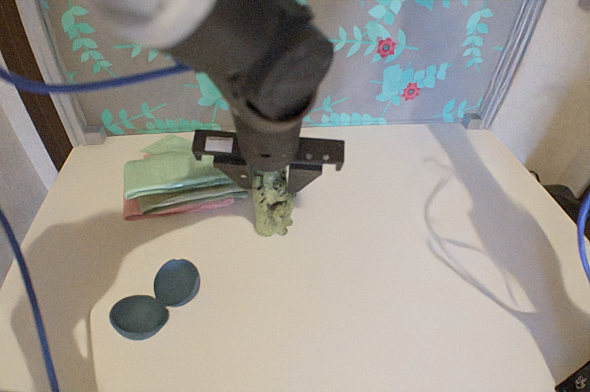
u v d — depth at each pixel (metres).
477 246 0.451
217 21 0.122
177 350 0.335
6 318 0.343
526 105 0.876
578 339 0.349
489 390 0.313
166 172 0.495
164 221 0.463
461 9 0.525
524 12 0.523
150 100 0.574
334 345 0.347
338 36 0.539
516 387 0.313
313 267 0.417
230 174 0.363
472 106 0.670
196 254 0.425
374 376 0.324
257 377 0.320
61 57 0.493
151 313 0.359
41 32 0.438
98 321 0.352
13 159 0.725
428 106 0.658
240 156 0.317
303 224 0.469
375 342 0.350
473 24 0.545
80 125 0.559
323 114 0.642
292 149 0.287
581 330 0.357
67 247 0.422
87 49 0.495
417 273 0.416
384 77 0.602
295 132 0.261
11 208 0.710
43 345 0.211
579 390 0.291
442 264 0.428
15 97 0.674
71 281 0.386
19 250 0.209
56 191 0.499
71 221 0.455
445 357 0.339
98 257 0.414
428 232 0.467
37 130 0.724
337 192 0.521
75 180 0.519
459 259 0.434
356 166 0.571
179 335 0.347
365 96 0.625
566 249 0.451
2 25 0.551
